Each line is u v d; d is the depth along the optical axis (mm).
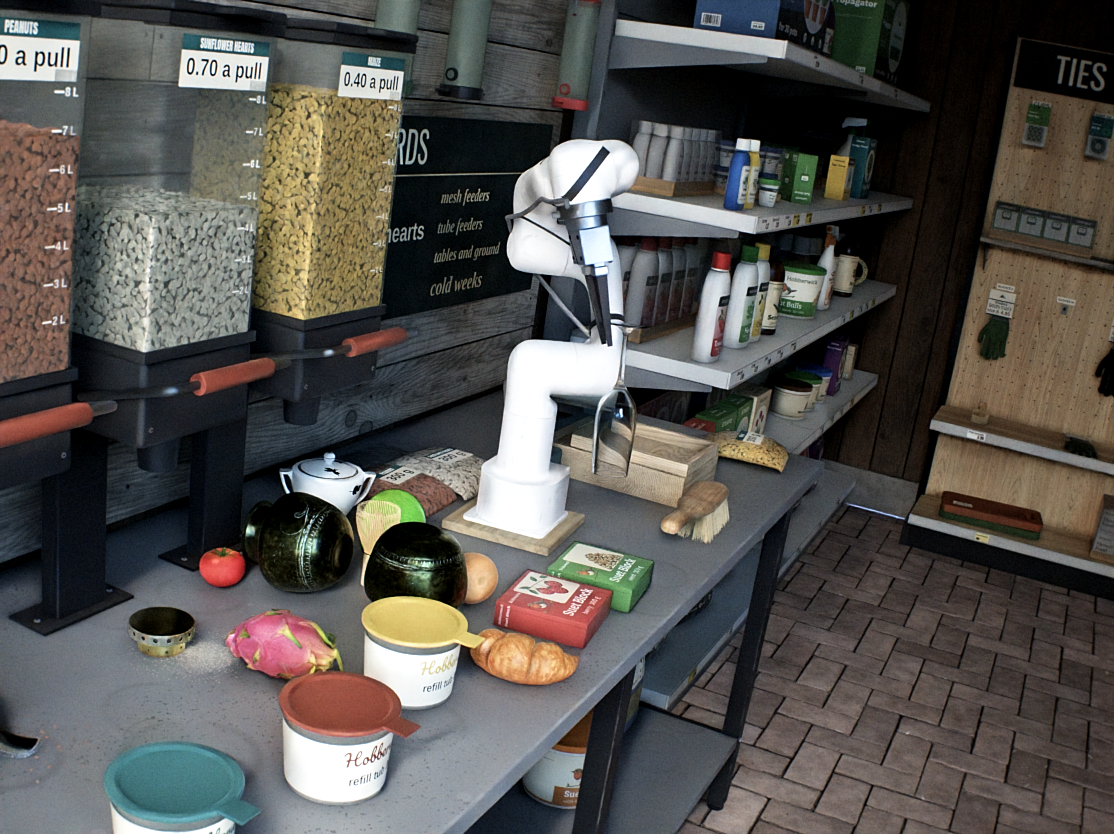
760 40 2450
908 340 4708
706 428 2783
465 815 1111
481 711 1297
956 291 4587
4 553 1416
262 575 1552
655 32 2546
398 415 2236
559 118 2544
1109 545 4201
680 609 1651
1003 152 4367
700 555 1842
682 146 2704
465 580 1454
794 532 4092
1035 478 4542
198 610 1427
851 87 3350
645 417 2588
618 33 2583
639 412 2900
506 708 1311
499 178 2348
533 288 2634
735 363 2730
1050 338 4420
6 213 938
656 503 2052
